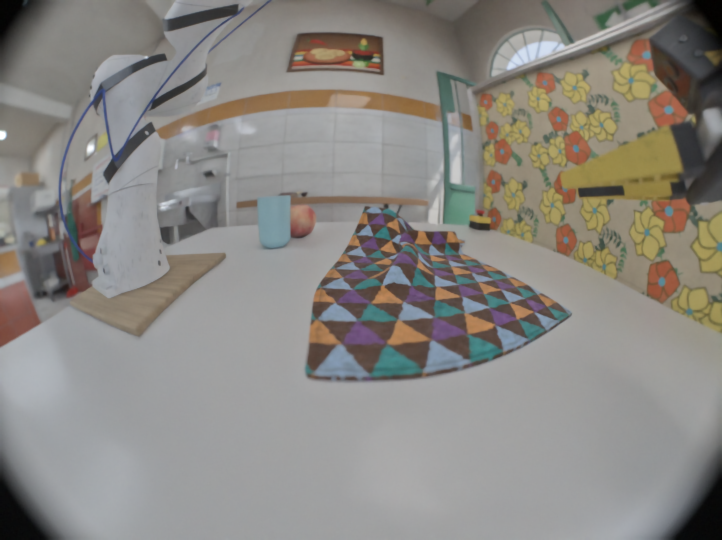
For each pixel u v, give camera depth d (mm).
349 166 1309
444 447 67
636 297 121
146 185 177
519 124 542
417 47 1085
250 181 1217
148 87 97
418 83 1205
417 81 1199
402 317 189
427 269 298
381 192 1387
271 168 1223
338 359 135
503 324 164
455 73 1199
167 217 822
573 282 250
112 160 98
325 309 201
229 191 1204
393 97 1214
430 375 122
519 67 361
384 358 137
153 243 210
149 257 199
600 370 62
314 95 1128
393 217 460
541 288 242
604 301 158
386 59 1108
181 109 205
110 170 105
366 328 173
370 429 85
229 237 562
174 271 250
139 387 59
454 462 56
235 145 1125
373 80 1159
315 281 277
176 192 1089
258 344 148
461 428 77
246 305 205
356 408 99
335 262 355
